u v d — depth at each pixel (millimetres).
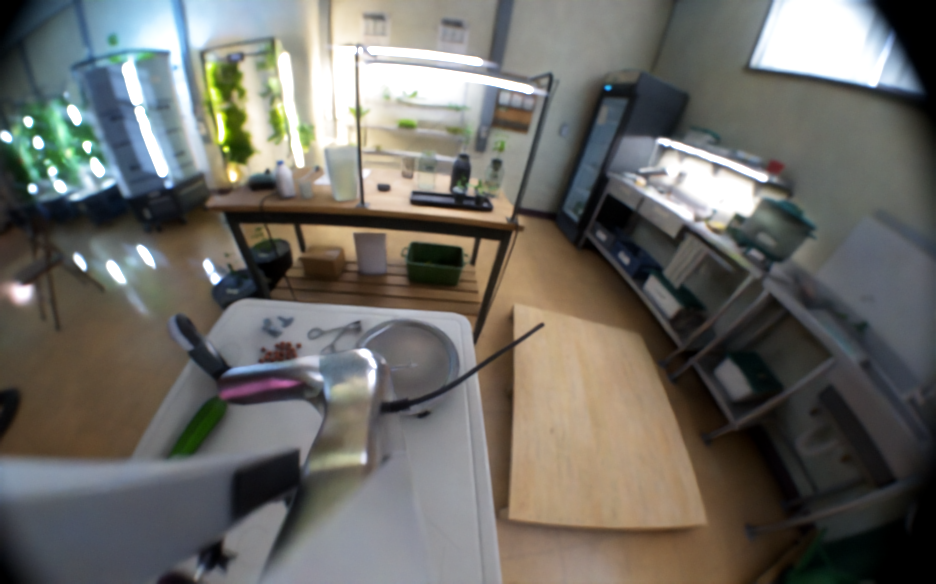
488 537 267
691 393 1324
